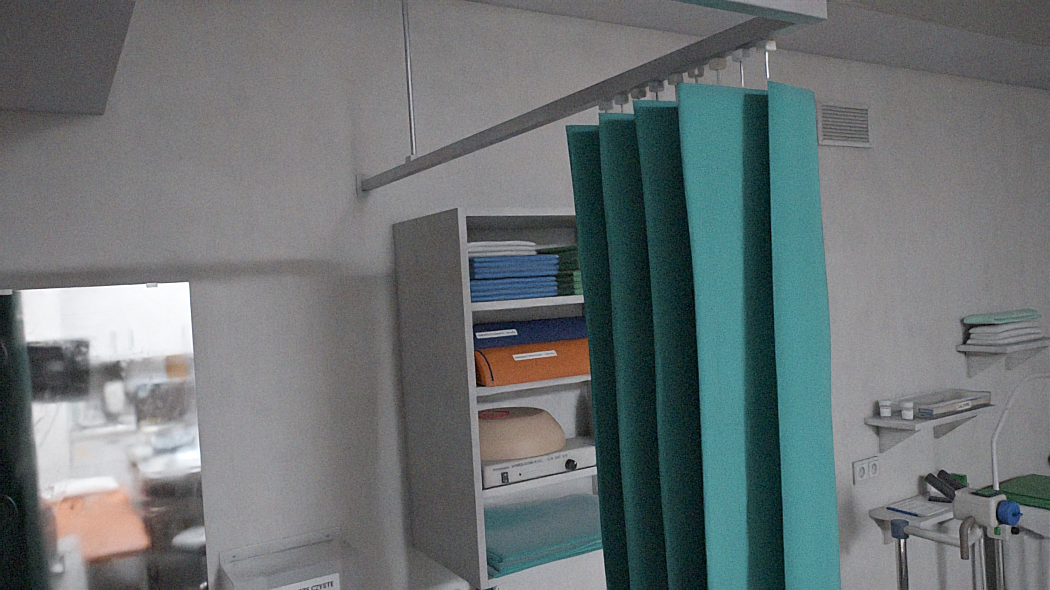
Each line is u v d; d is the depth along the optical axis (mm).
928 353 3096
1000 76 3287
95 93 1447
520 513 1951
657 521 992
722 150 860
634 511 964
